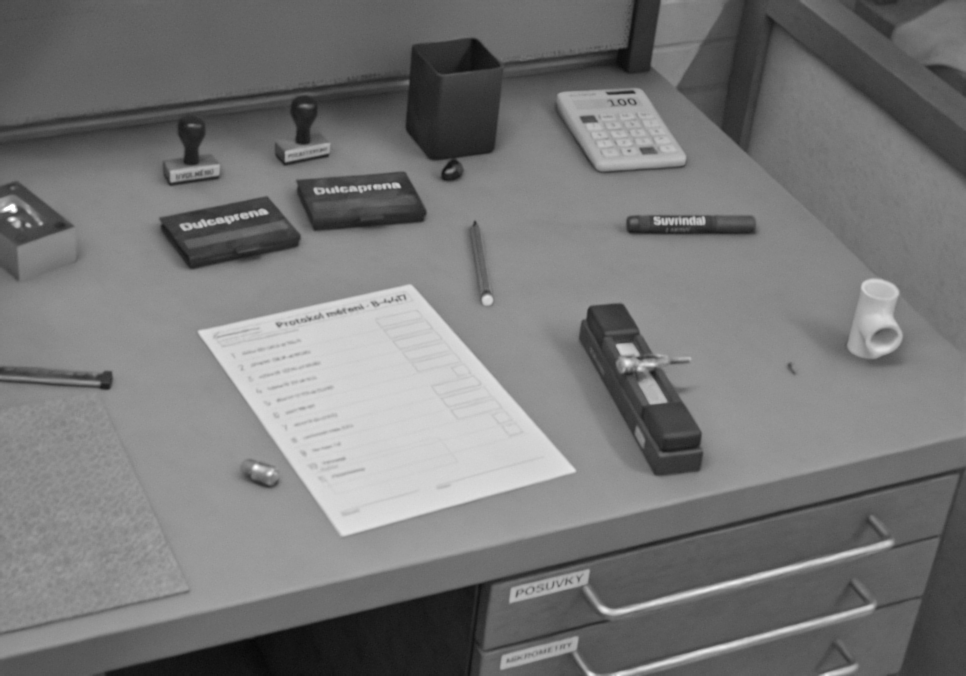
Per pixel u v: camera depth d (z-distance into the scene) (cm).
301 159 193.1
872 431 163.7
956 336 199.5
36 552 141.8
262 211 182.1
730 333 174.3
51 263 172.9
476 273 178.9
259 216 181.3
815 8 211.4
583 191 193.3
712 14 222.6
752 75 224.6
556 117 206.0
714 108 231.0
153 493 148.8
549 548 150.3
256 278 175.1
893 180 204.9
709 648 160.6
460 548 146.6
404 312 172.3
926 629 213.6
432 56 196.9
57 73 187.5
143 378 161.0
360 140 198.1
